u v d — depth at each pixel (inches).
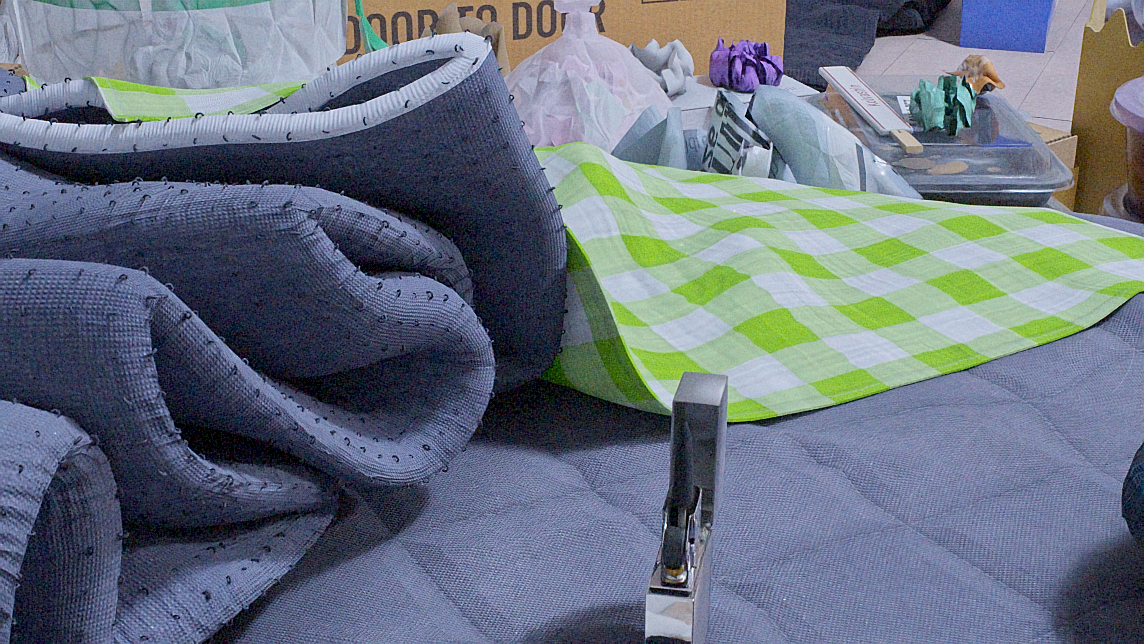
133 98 20.81
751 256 27.31
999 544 19.95
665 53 60.60
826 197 32.44
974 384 24.10
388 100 18.97
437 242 20.06
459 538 20.02
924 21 89.87
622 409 23.22
